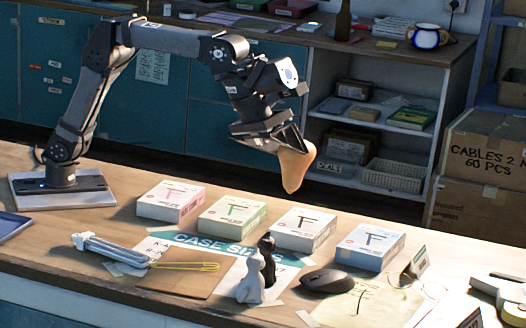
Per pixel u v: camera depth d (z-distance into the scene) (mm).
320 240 1976
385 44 3987
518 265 1958
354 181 4267
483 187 3724
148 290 1774
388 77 4534
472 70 3959
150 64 4328
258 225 2058
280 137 1864
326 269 1838
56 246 1909
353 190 4297
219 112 4301
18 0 4440
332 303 1772
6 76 4640
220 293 1781
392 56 3910
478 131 3705
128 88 4420
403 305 1780
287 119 1865
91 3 4375
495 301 1806
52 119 4643
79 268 1833
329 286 1795
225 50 1803
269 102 1885
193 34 1838
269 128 1834
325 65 4238
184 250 1921
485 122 3810
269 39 4073
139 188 2196
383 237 1958
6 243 1905
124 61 1968
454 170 3775
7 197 2104
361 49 3946
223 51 1806
